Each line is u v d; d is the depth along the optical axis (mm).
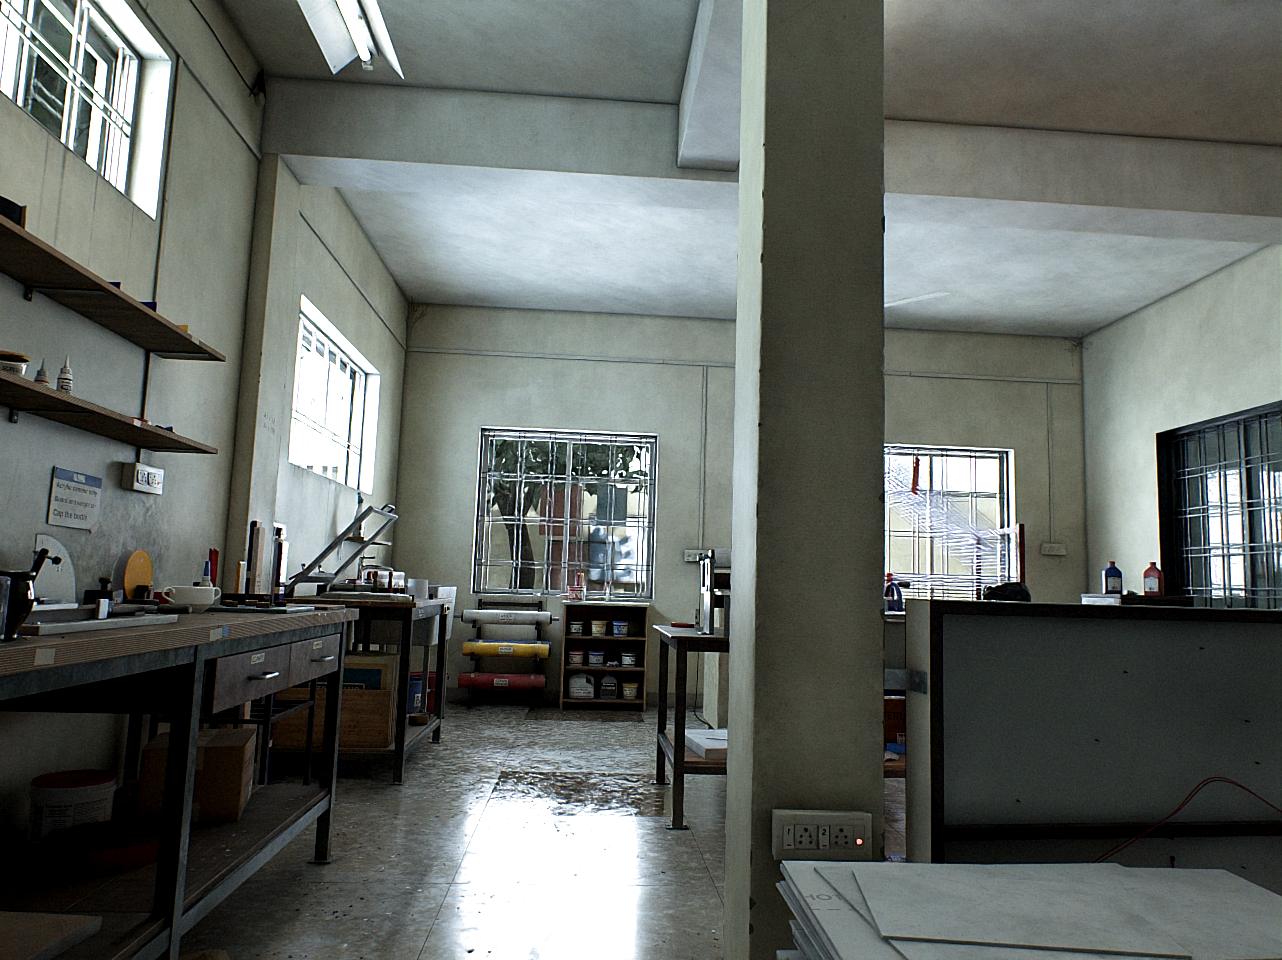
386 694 3972
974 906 1312
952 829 1724
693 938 2287
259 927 2267
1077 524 7064
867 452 1779
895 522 12318
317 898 2484
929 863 1549
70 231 2442
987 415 7114
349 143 3803
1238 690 1889
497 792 3795
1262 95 3716
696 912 2470
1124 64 3532
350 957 2107
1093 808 1804
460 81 3804
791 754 1700
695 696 6686
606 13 3320
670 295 6515
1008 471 7167
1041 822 1782
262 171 3762
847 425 1782
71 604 1528
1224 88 3674
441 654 4957
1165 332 6184
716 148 3709
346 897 2499
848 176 1843
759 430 1769
